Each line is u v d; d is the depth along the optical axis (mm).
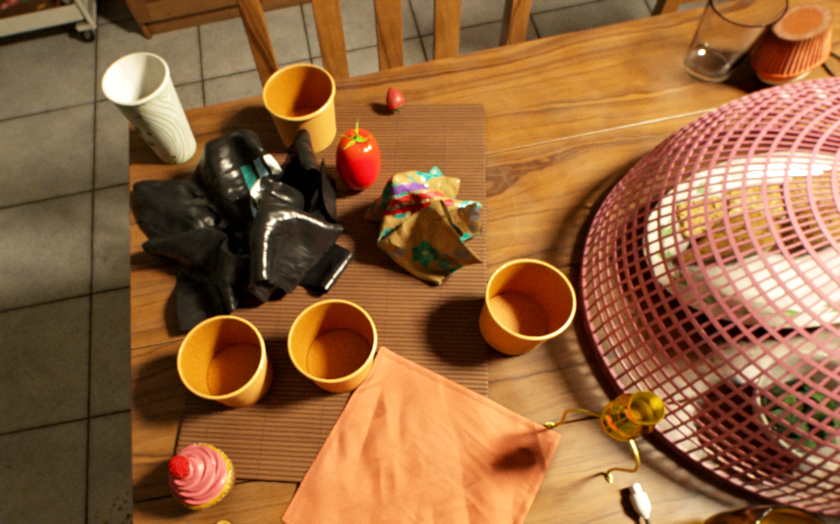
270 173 581
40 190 1631
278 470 507
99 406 1363
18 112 1756
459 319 545
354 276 573
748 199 551
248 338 533
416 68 677
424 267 560
